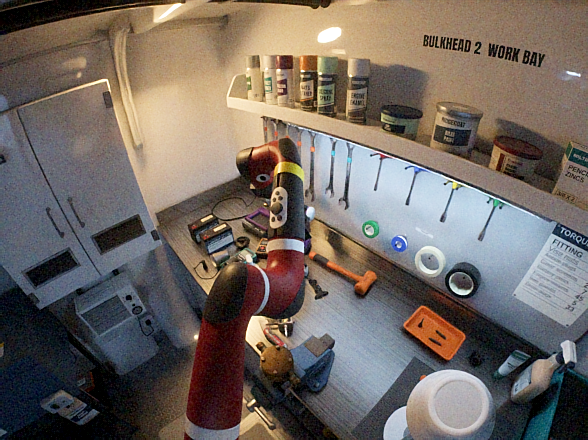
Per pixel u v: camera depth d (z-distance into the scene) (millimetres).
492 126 594
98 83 756
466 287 809
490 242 711
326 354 767
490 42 500
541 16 389
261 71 1141
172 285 1721
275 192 679
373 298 1051
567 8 340
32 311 892
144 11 697
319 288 1086
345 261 1225
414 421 455
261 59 1121
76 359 1302
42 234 810
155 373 1604
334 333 932
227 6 902
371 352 863
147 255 1501
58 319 1203
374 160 916
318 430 1292
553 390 593
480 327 848
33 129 662
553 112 466
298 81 1027
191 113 1330
